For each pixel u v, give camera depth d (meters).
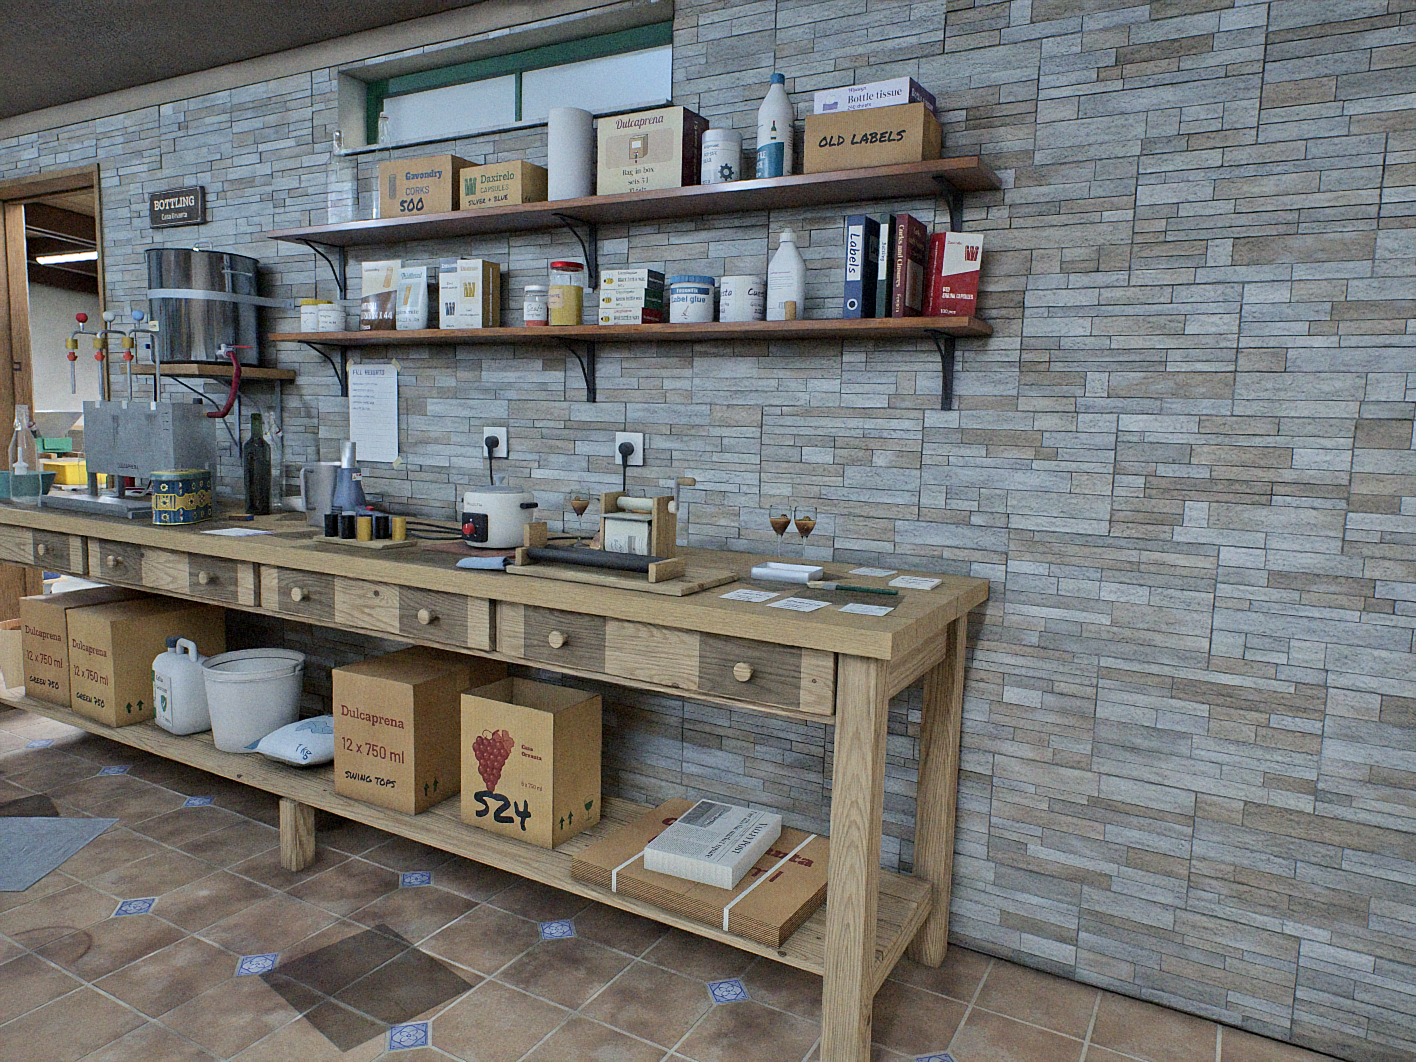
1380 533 1.734
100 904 2.272
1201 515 1.875
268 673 2.705
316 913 2.260
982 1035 1.880
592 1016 1.905
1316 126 1.728
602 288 2.339
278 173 3.096
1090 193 1.922
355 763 2.412
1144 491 1.925
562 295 2.364
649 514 2.010
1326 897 1.830
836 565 2.194
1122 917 2.015
